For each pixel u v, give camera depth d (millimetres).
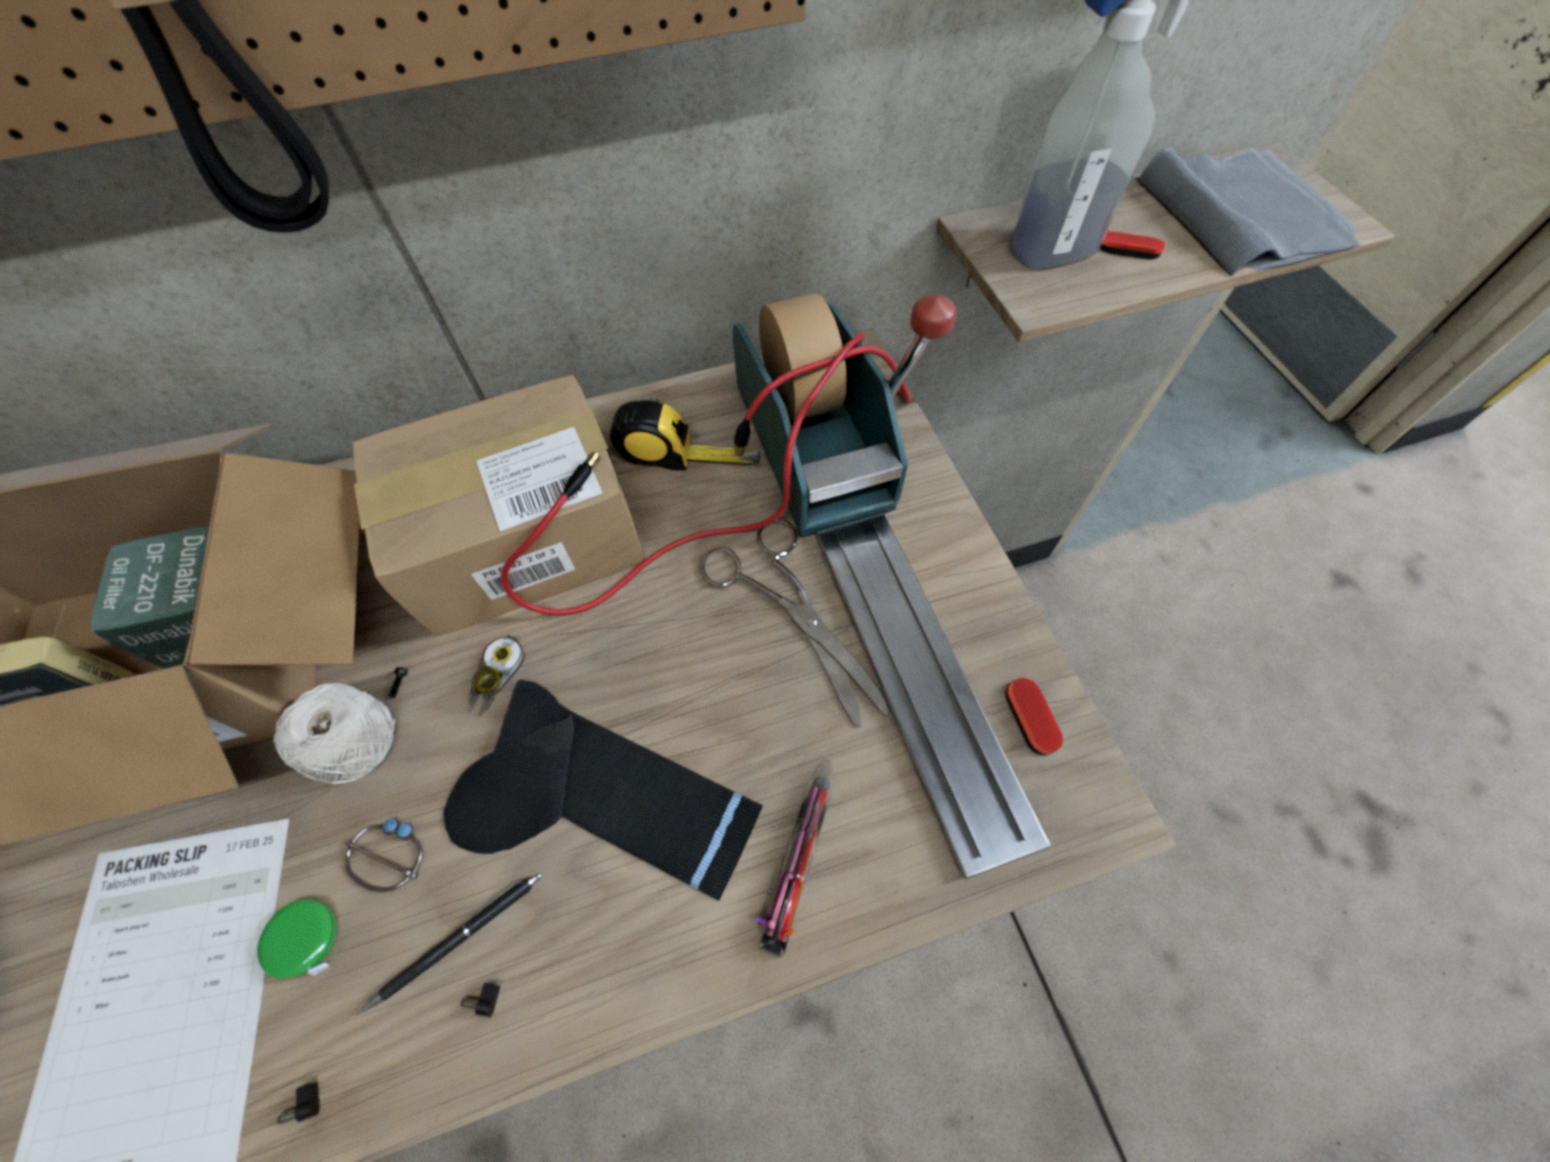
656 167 614
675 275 711
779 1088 1183
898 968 1268
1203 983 1251
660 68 551
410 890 517
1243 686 1525
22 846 535
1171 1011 1231
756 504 685
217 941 500
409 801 548
